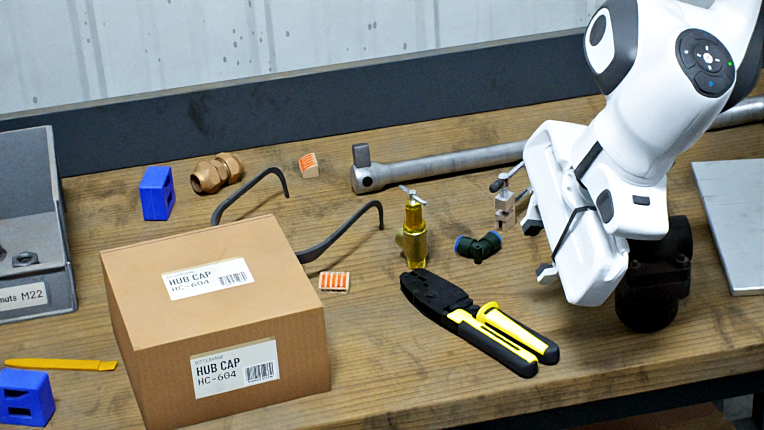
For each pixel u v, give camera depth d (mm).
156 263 1786
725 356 1784
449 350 1806
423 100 2237
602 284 1630
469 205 2062
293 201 2095
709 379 1796
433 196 2086
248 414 1730
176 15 2169
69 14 2135
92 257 2009
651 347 1789
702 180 2059
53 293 1896
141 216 2085
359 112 2225
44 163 2064
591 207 1645
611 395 1777
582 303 1648
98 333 1871
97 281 1963
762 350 1791
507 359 1761
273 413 1729
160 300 1724
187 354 1674
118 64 2186
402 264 1957
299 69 2189
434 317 1853
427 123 2251
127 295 1736
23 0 2113
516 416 1809
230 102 2175
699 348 1783
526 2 2267
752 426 2637
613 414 1838
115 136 2164
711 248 1948
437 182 2115
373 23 2235
